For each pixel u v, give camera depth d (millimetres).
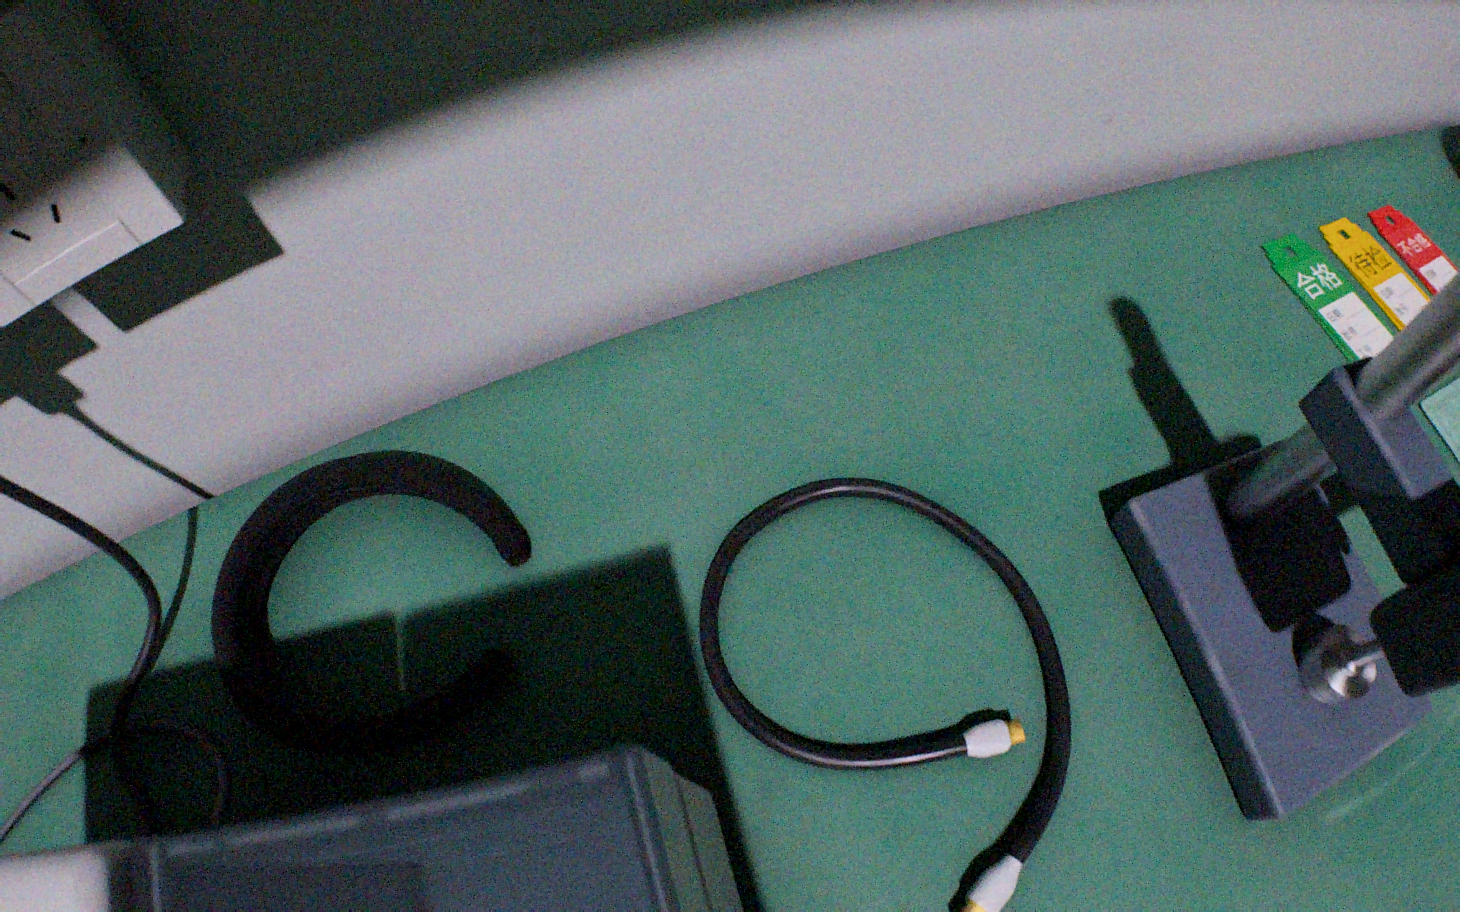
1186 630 264
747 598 300
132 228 175
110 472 299
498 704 283
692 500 321
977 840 252
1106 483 316
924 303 367
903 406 339
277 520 301
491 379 372
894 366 349
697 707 281
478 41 216
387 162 242
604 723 279
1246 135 415
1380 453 188
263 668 283
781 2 245
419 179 254
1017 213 414
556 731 278
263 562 302
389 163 242
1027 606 285
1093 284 370
